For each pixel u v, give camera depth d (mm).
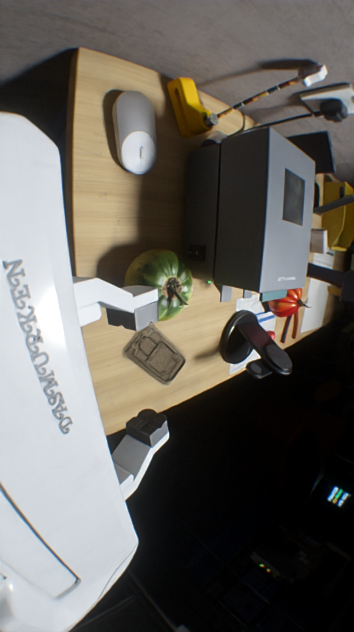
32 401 60
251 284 291
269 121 406
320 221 681
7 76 226
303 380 3734
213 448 2482
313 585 4904
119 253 320
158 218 341
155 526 2279
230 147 270
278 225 277
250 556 6931
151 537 2309
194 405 2051
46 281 58
